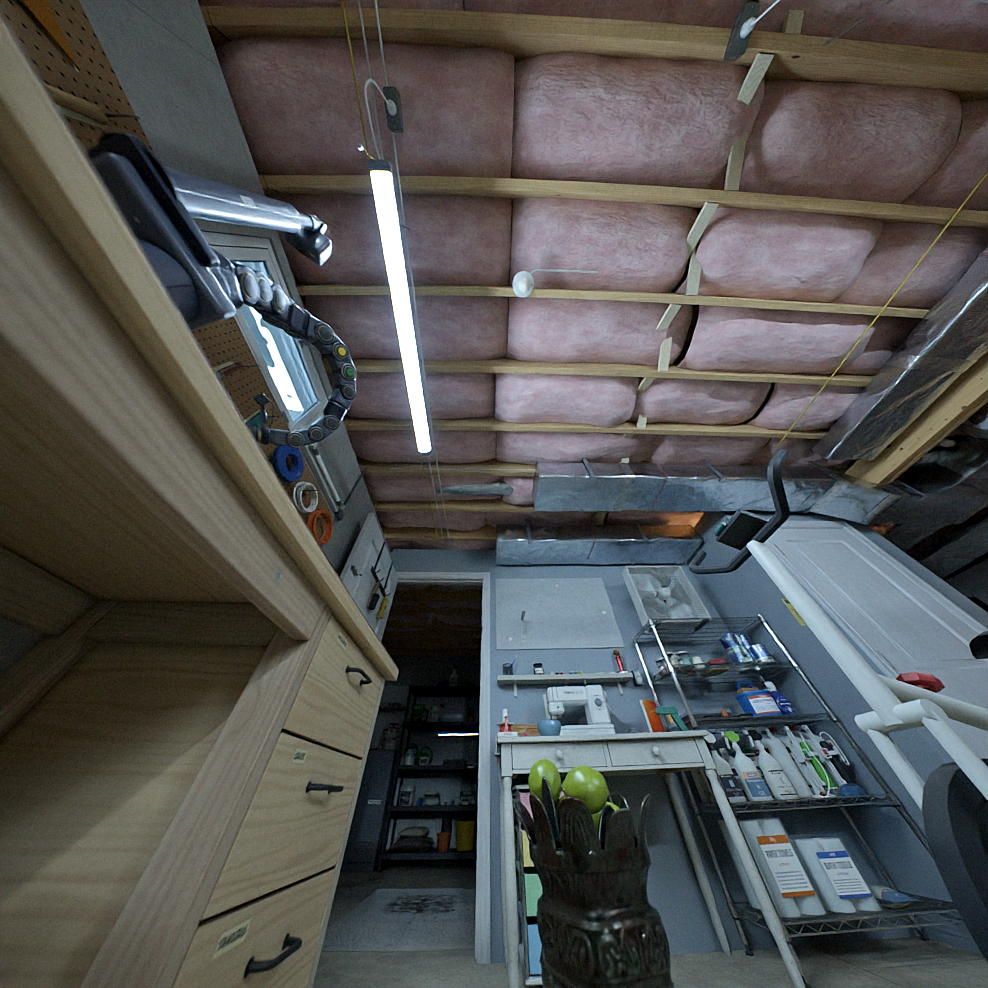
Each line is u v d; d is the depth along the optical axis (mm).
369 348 1746
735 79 1060
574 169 1219
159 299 280
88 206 224
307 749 575
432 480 2310
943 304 1468
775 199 1235
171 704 526
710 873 1350
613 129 1121
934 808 388
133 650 597
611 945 319
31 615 539
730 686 1999
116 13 664
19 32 511
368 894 2051
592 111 1091
